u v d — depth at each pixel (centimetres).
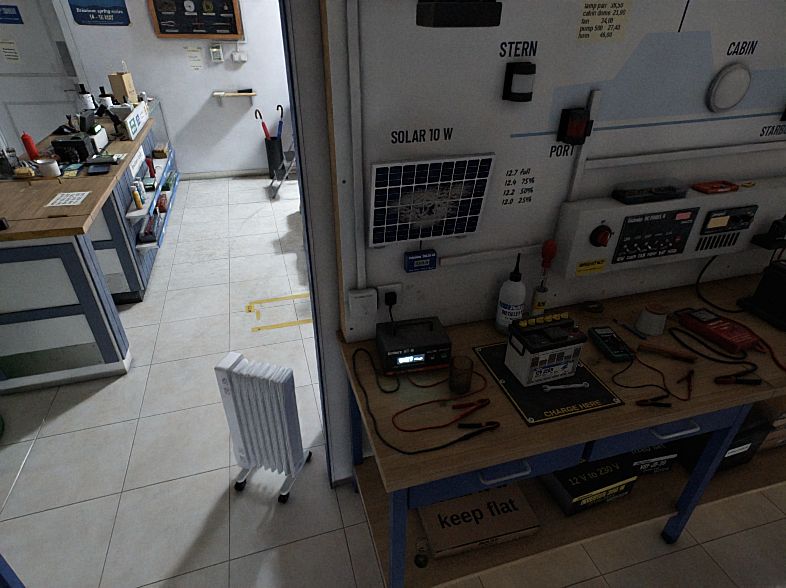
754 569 181.6
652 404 133.3
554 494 182.7
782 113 160.2
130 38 497.5
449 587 173.6
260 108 564.7
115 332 260.1
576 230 147.8
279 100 566.2
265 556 183.0
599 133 143.7
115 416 245.3
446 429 125.4
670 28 133.1
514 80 123.4
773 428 188.8
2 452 226.5
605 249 155.5
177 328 312.4
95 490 208.3
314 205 139.6
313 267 149.6
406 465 115.4
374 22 110.8
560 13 122.2
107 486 210.0
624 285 181.6
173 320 320.5
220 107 552.3
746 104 154.0
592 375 143.8
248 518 196.4
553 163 144.4
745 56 144.8
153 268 384.4
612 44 130.5
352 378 142.6
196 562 181.3
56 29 486.8
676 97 145.1
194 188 556.2
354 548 185.6
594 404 133.3
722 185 162.7
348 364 148.2
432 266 147.4
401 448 119.9
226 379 181.6
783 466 199.1
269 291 353.9
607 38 129.2
